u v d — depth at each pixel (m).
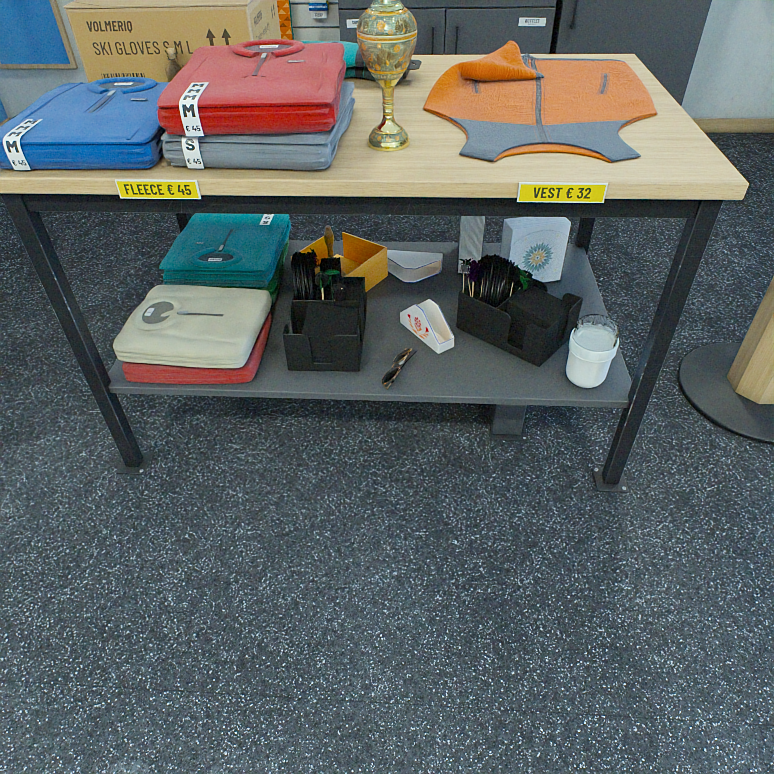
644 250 2.337
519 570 1.339
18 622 1.272
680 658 1.191
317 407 1.732
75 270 2.310
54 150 1.023
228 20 1.238
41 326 2.047
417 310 1.471
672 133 1.128
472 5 2.523
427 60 1.519
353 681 1.171
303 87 0.996
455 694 1.150
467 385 1.387
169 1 1.246
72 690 1.169
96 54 1.286
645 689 1.150
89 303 2.143
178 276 1.580
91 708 1.144
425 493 1.500
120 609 1.290
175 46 1.272
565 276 1.715
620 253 2.324
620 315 2.030
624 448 1.415
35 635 1.251
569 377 1.370
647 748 1.076
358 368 1.419
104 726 1.120
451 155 1.072
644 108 1.211
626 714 1.118
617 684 1.157
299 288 1.444
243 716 1.128
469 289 1.496
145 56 1.286
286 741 1.096
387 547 1.389
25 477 1.562
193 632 1.249
